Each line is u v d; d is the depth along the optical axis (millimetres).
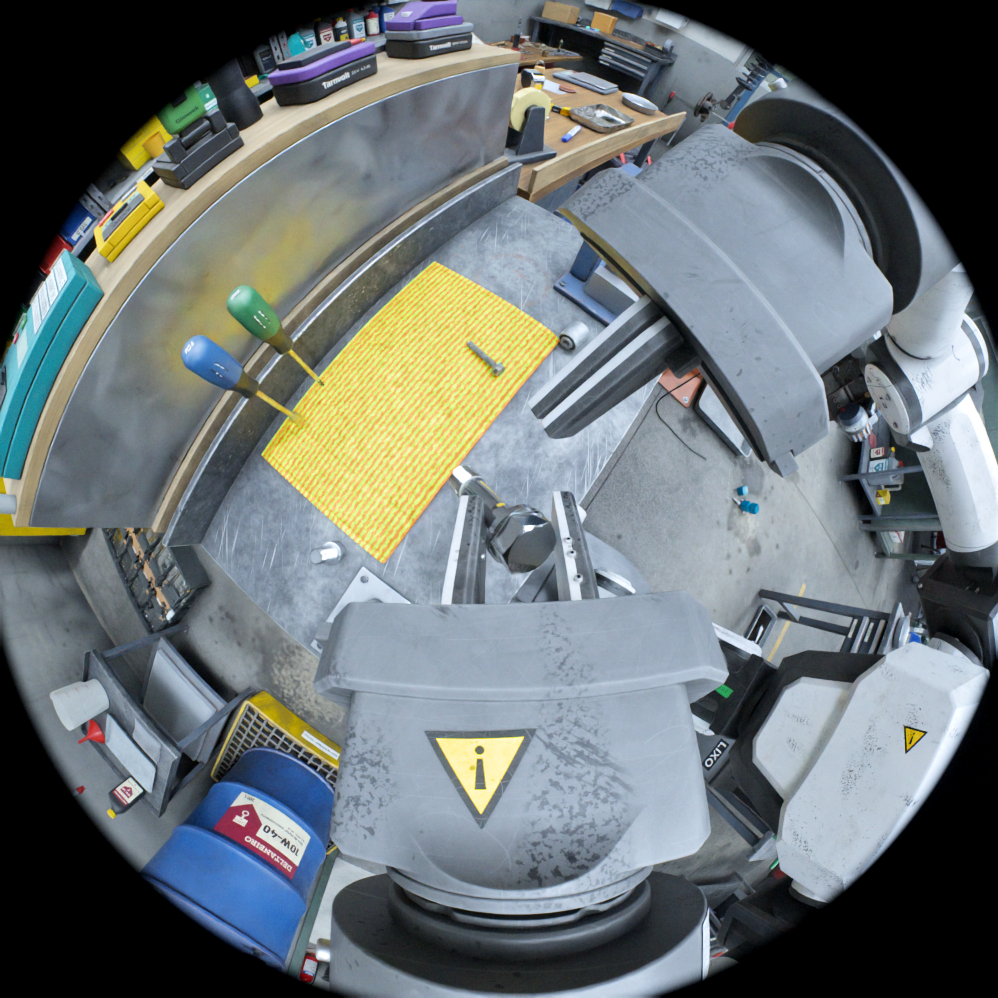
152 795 480
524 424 447
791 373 58
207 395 296
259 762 892
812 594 1559
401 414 424
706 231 60
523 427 447
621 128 546
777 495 1541
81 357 111
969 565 95
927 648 118
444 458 428
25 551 607
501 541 117
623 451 1429
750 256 56
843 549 1632
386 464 418
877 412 713
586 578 95
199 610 1139
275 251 247
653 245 68
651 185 62
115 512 223
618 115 539
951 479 112
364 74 138
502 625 74
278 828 631
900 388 131
